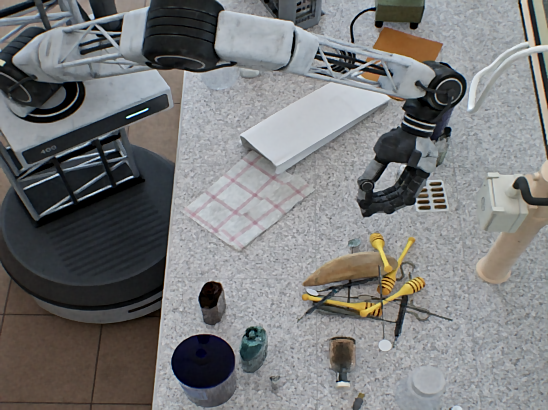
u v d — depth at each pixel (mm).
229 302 1610
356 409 1493
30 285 2298
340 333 1580
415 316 1601
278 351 1560
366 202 1528
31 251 2291
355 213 1718
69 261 2276
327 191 1745
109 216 2352
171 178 2421
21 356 2439
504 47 1960
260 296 1618
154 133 2863
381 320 1588
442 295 1625
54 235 2316
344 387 1499
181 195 1735
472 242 1687
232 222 1700
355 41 1963
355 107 1828
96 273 2257
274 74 1907
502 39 1973
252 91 1881
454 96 1426
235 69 1913
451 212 1723
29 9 1785
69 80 1503
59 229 2328
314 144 1789
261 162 1779
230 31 1246
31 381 2400
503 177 1350
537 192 1306
